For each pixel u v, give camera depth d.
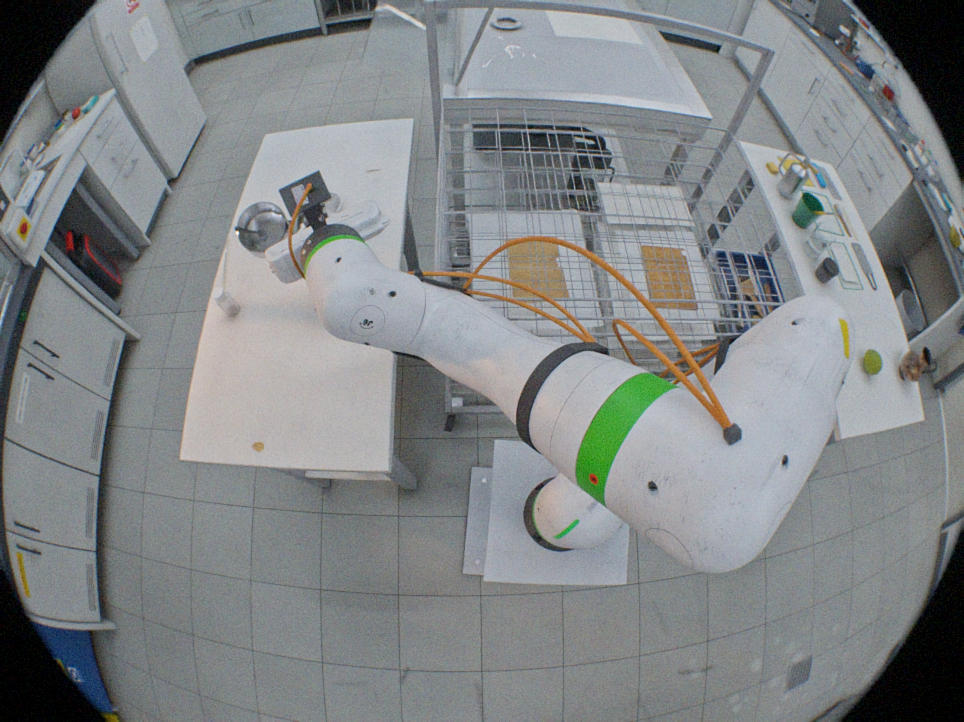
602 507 0.641
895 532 1.463
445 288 0.603
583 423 0.358
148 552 1.495
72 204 1.659
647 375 0.370
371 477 1.371
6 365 0.944
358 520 1.597
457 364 0.521
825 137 2.051
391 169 1.129
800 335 0.324
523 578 0.825
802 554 1.492
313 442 0.852
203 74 2.851
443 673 1.374
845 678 1.162
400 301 0.535
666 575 1.504
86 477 1.416
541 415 0.397
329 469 0.832
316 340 0.937
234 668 1.331
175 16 2.336
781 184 1.116
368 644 1.413
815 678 1.221
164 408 1.752
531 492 0.879
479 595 1.494
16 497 0.913
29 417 1.085
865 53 1.692
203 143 2.445
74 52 1.090
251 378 0.903
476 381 0.502
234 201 2.213
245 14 2.567
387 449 0.849
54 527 1.126
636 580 1.502
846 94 1.661
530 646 1.416
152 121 1.898
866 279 1.024
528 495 0.889
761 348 0.327
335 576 1.512
